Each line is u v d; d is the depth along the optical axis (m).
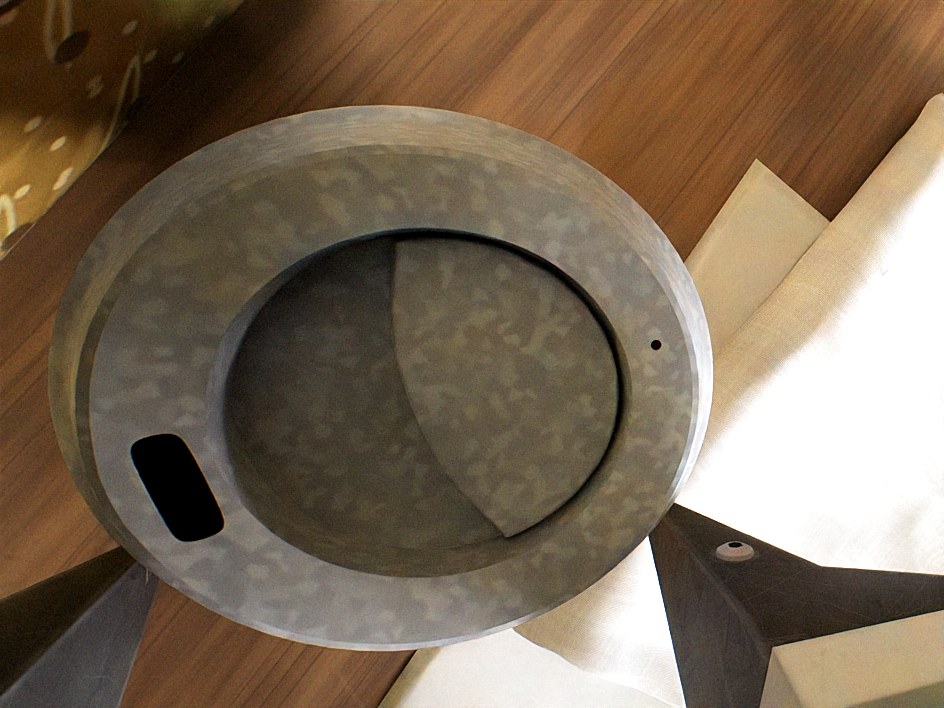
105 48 0.127
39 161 0.133
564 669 0.214
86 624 0.079
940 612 0.098
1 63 0.108
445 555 0.094
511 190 0.086
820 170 0.241
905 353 0.247
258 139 0.086
